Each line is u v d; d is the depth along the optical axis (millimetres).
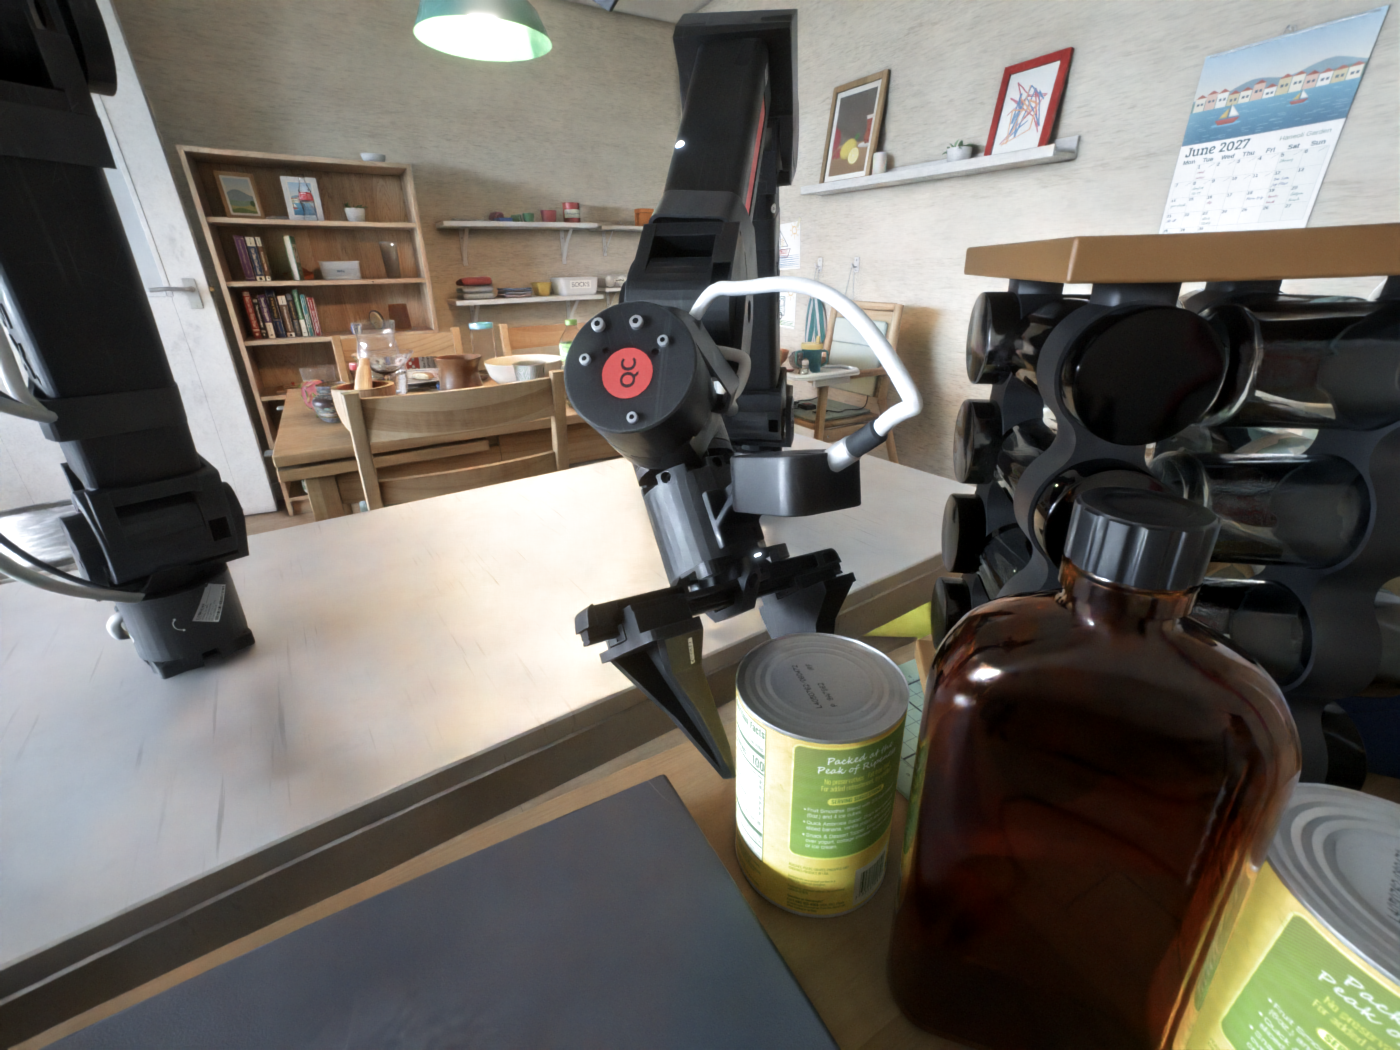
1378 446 218
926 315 2383
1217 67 1517
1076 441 232
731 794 342
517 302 3167
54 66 290
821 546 601
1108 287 217
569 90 3214
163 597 406
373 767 341
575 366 277
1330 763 256
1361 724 346
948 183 2185
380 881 295
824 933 269
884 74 2300
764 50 428
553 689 403
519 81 3085
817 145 2687
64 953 262
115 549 366
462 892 260
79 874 286
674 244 360
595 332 278
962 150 2024
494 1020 216
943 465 2460
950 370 2340
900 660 455
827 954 261
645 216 3496
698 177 378
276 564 578
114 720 381
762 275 564
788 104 468
